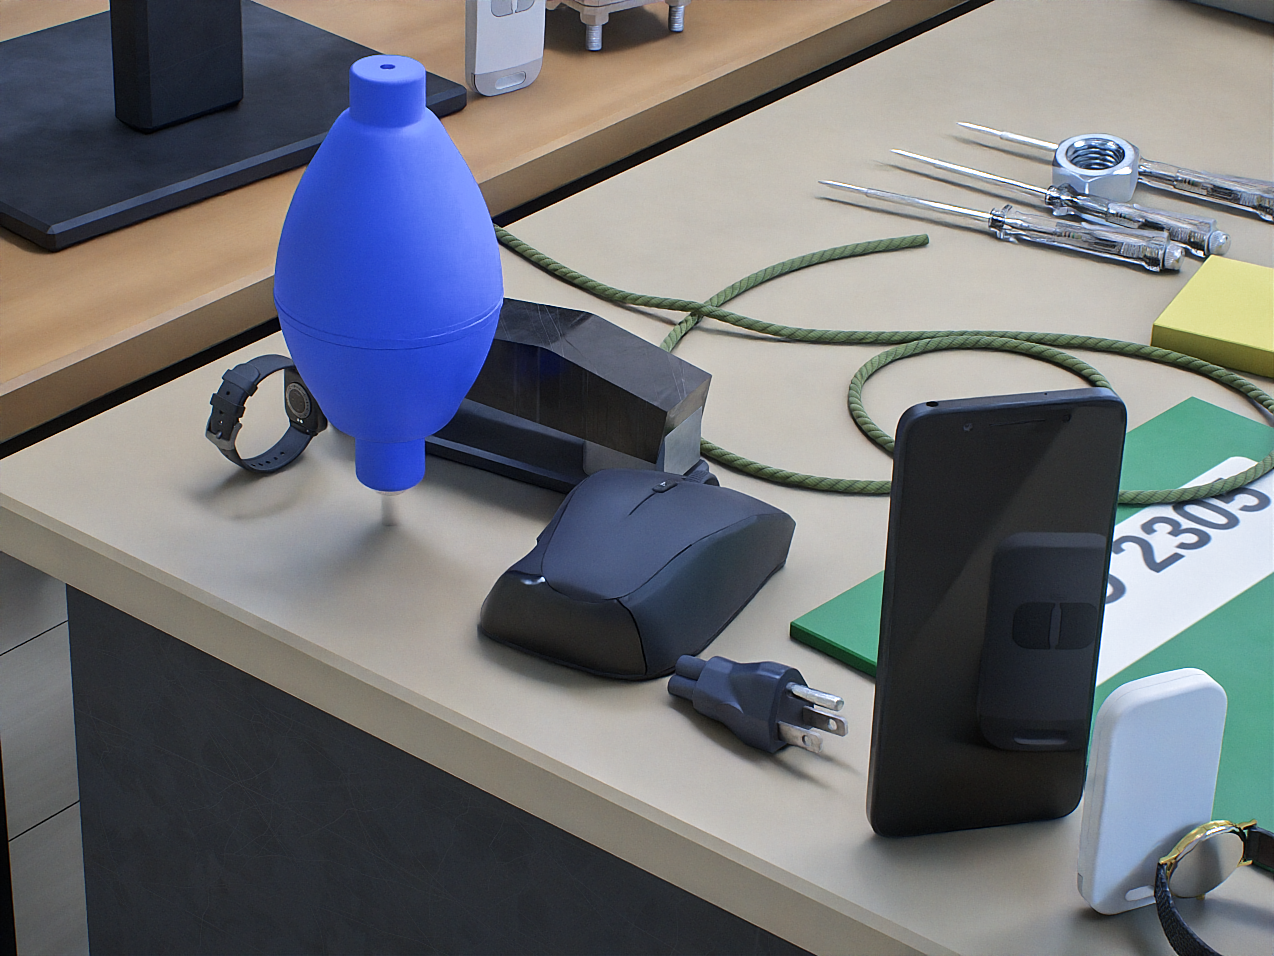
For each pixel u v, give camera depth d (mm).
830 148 1438
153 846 1170
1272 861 933
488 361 1139
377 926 1101
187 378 1217
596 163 1463
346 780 1082
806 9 1596
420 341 1048
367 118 1038
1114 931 925
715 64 1525
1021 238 1357
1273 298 1283
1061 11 1605
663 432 1115
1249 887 946
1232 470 1165
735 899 961
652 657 1032
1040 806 968
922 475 900
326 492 1141
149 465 1155
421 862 1072
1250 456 1175
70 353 1233
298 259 1050
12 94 1432
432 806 1057
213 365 1227
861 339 1259
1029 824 971
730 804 976
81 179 1351
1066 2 1617
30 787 2268
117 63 1388
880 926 927
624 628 1027
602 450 1132
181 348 1278
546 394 1133
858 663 1045
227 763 1122
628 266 1319
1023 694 946
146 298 1278
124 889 1193
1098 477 915
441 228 1042
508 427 1173
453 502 1138
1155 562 1104
